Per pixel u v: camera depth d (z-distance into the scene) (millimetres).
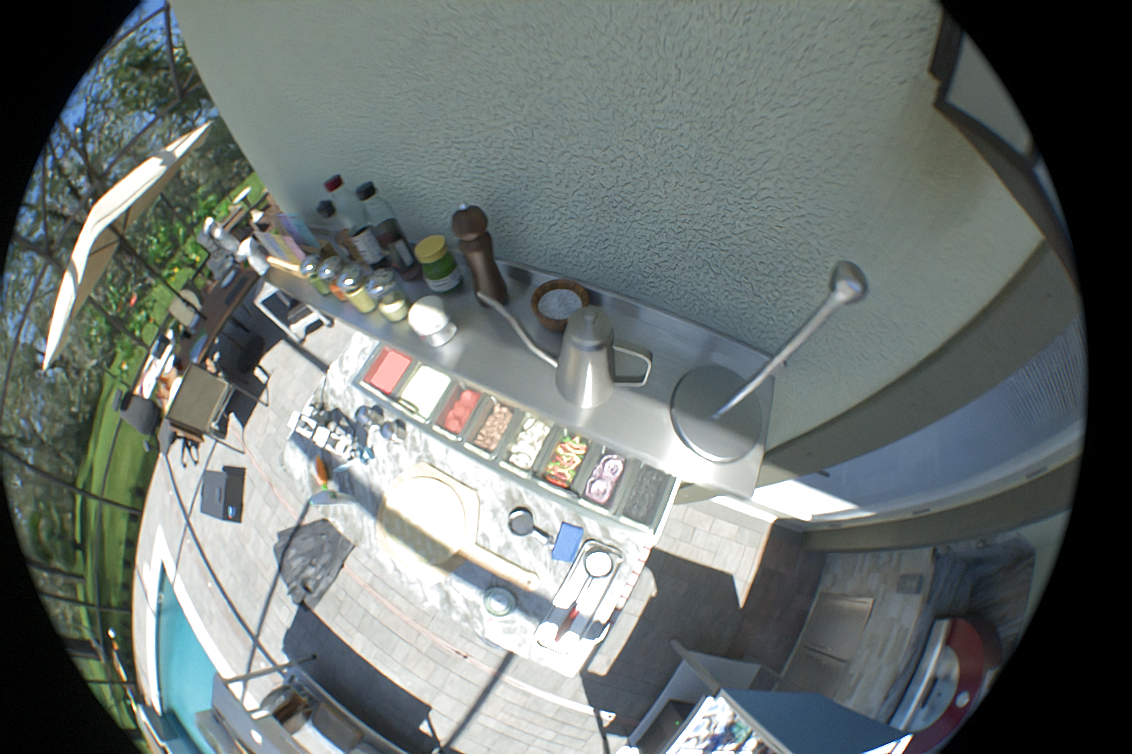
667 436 385
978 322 92
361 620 1383
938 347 167
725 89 152
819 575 1209
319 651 1239
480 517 839
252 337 2533
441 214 468
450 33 180
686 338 446
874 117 82
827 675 615
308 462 950
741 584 1318
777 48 93
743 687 851
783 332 340
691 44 130
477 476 894
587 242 396
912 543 513
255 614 1308
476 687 1186
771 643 1082
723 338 402
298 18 132
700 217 281
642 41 146
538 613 702
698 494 1169
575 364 340
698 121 192
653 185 277
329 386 1088
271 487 1815
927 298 150
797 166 171
